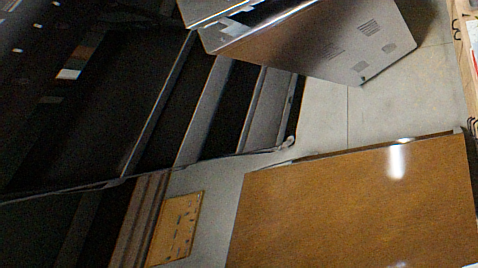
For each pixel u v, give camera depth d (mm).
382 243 827
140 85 744
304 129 1354
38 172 628
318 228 831
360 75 1288
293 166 907
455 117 1453
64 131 674
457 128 1293
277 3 616
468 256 831
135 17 1409
